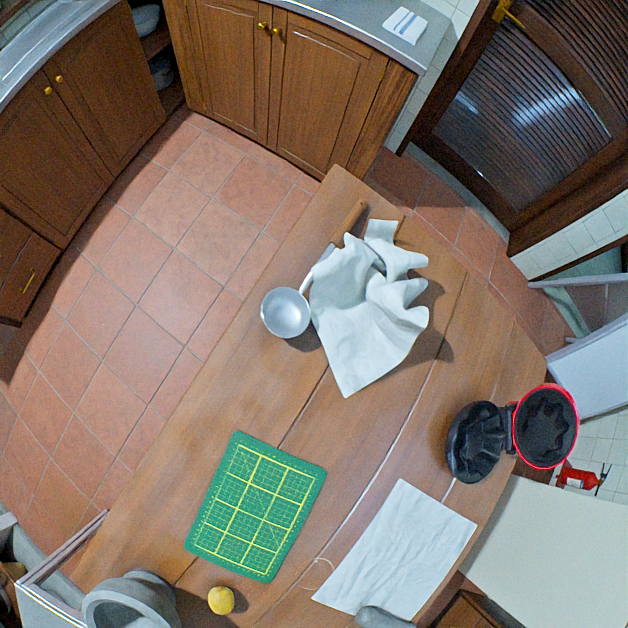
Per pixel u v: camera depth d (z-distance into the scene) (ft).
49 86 2.383
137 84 3.607
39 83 2.234
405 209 4.594
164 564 1.357
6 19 1.846
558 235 3.045
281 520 1.405
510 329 1.580
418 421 1.499
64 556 2.268
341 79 2.592
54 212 3.670
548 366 3.006
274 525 1.400
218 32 2.867
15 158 2.554
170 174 4.761
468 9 1.784
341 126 3.212
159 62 4.402
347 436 1.499
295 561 1.359
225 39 2.930
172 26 3.074
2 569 2.444
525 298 4.263
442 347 1.575
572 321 4.127
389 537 1.362
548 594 1.212
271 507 1.422
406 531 1.363
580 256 2.810
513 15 1.546
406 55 1.831
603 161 1.724
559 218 2.913
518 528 2.585
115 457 3.924
